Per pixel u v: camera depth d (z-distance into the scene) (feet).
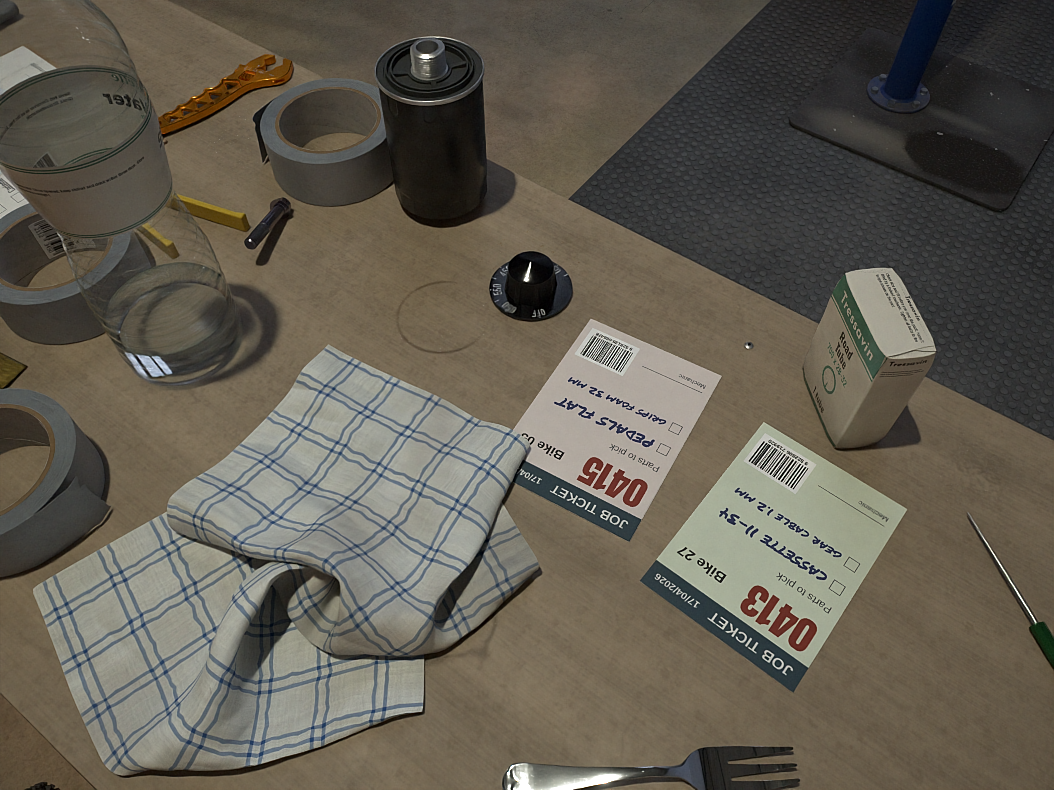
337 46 8.334
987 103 7.772
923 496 1.812
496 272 2.162
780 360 2.018
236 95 2.564
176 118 2.492
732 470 1.845
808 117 7.652
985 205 7.027
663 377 1.986
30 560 1.693
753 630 1.643
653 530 1.765
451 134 2.029
